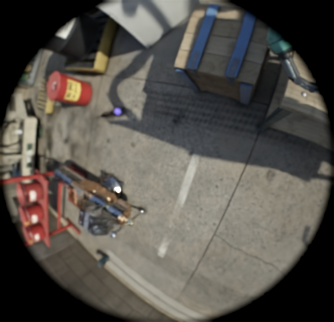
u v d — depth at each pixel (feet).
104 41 4.821
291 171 3.083
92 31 4.538
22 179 4.644
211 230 4.070
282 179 3.185
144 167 4.949
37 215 5.181
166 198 4.657
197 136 4.036
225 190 3.816
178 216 4.515
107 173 5.807
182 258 4.578
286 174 3.138
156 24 3.747
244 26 2.060
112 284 5.884
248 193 3.561
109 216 3.940
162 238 4.864
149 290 5.401
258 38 2.038
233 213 3.763
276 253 3.301
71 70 6.104
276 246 3.301
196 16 2.442
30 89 9.331
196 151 4.085
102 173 5.711
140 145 4.947
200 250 4.270
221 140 3.760
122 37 4.949
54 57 7.384
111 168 5.677
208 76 2.629
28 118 7.303
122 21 3.276
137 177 5.123
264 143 3.311
